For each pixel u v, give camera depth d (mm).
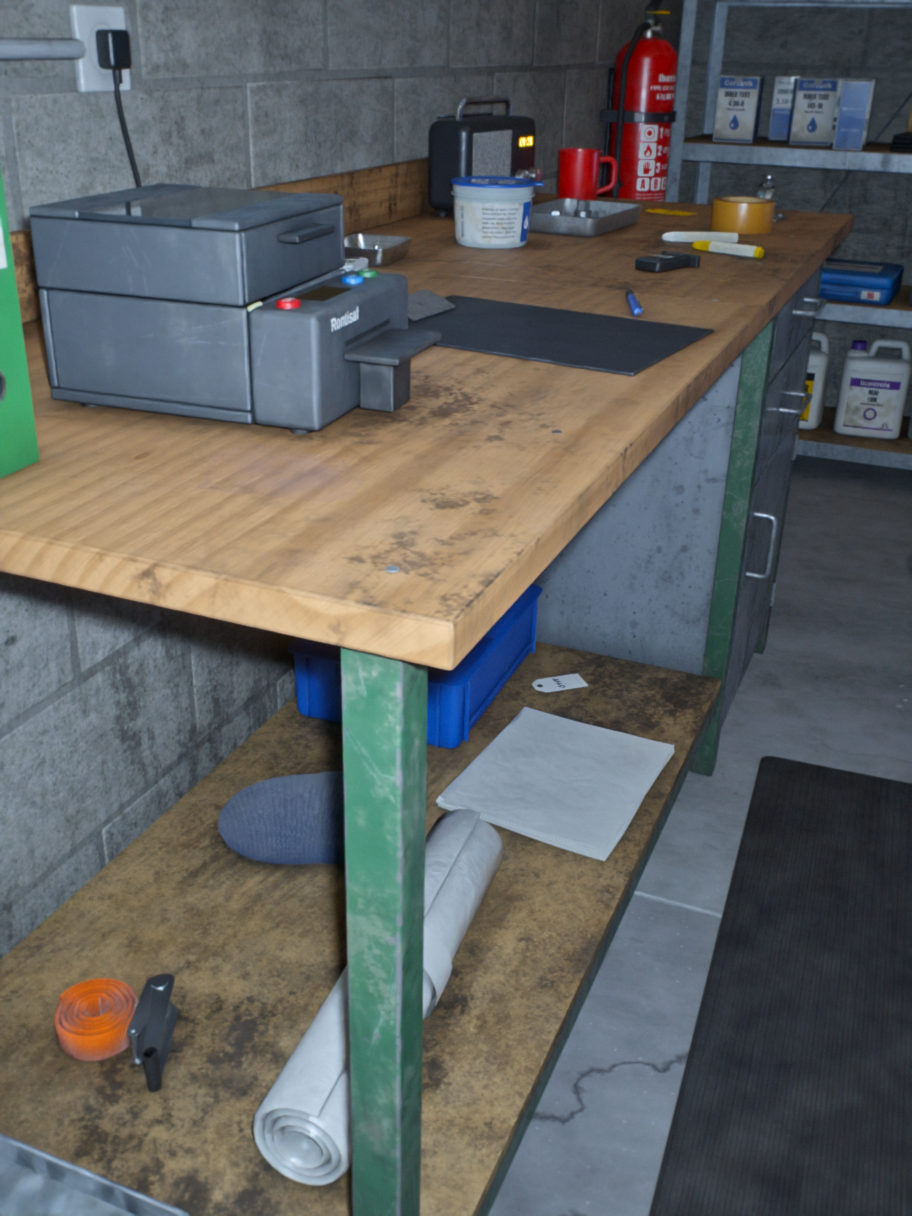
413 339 969
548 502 801
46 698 1434
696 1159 1397
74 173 1311
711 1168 1386
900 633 2676
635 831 1650
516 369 1122
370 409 968
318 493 807
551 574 2115
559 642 2163
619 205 2057
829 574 2967
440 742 1827
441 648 642
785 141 3466
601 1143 1420
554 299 1429
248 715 1899
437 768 1782
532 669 2069
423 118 2077
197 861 1570
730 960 1701
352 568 694
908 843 1961
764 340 1802
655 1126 1444
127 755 1610
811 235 1961
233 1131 1185
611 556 2055
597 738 1837
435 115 2119
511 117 2117
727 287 1524
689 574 2012
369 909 768
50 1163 757
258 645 1884
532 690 2002
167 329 913
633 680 2041
